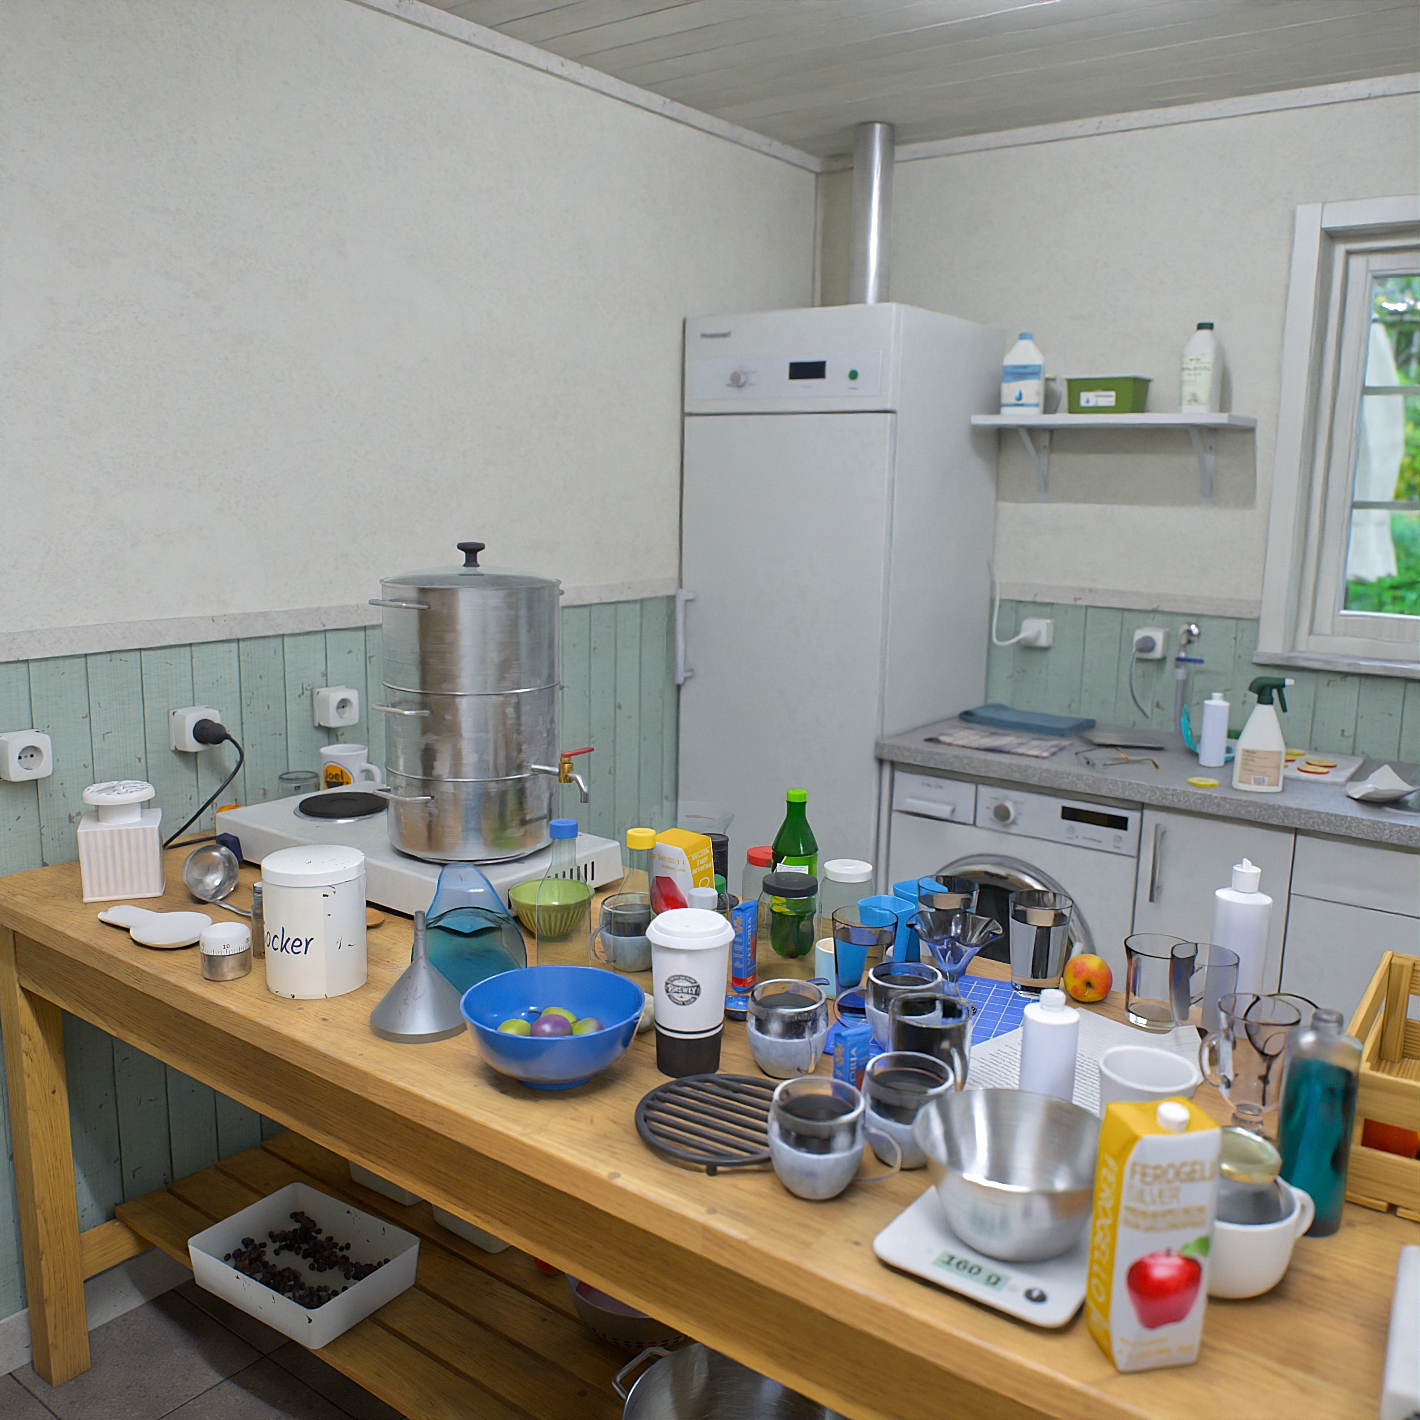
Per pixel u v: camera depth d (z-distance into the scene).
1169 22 2.465
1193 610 3.139
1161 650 3.159
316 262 2.359
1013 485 3.389
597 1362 1.841
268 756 2.403
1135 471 3.192
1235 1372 0.936
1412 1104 1.121
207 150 2.160
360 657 2.548
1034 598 3.382
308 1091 1.519
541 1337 1.892
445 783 1.823
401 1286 1.978
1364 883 2.448
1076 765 2.800
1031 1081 1.229
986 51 2.666
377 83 2.415
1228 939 1.459
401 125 2.472
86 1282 2.216
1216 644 3.126
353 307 2.436
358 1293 1.896
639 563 3.205
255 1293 1.894
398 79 2.452
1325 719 2.997
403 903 1.851
